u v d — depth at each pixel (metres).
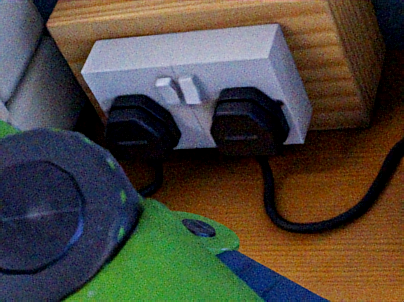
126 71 0.770
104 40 0.801
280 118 0.753
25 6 0.841
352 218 0.744
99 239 0.108
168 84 0.757
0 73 0.809
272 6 0.735
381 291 0.698
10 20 0.822
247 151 0.763
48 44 0.876
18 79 0.832
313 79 0.778
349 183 0.773
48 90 0.866
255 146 0.757
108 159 0.112
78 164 0.111
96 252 0.107
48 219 0.109
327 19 0.731
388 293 0.695
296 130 0.771
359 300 0.699
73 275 0.107
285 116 0.763
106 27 0.793
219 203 0.804
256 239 0.766
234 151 0.767
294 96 0.766
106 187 0.110
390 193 0.753
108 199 0.109
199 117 0.788
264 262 0.749
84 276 0.107
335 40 0.744
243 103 0.740
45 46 0.873
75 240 0.108
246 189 0.804
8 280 0.108
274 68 0.733
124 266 0.104
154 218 0.112
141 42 0.784
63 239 0.108
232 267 0.164
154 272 0.104
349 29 0.767
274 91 0.746
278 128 0.757
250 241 0.767
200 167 0.837
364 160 0.783
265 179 0.791
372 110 0.811
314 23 0.737
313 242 0.746
